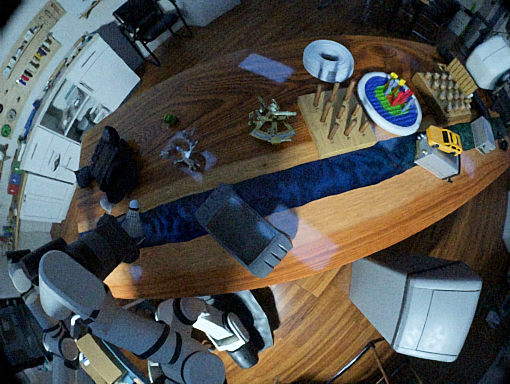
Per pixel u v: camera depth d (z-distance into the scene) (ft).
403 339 1.280
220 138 1.575
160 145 1.652
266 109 1.469
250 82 1.651
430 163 1.183
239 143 1.543
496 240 2.639
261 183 1.462
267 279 1.331
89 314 0.388
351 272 3.468
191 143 1.520
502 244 2.495
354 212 1.336
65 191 4.321
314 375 3.036
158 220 1.519
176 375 0.541
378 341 3.004
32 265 0.298
